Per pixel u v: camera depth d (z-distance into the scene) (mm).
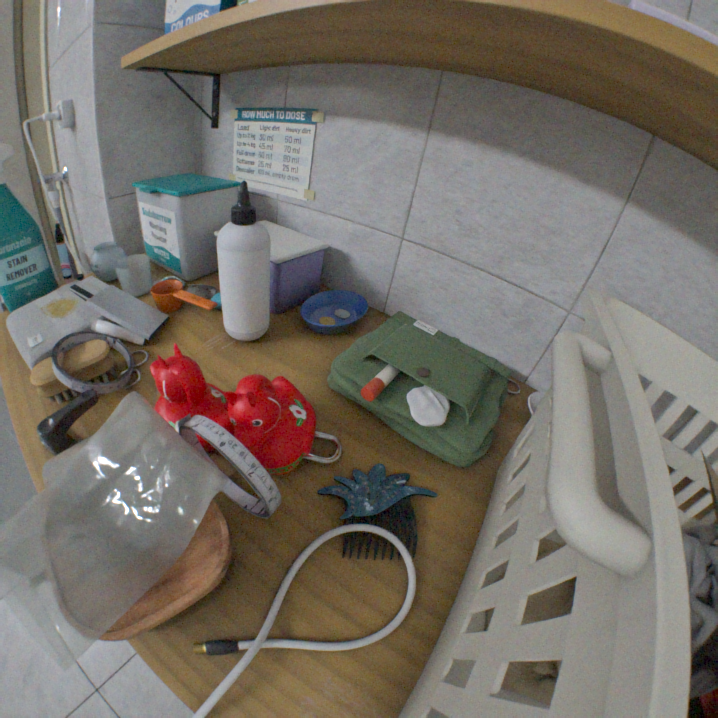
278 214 516
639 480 62
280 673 133
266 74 378
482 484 269
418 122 317
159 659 122
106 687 422
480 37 153
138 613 100
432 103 295
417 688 123
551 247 306
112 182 437
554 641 62
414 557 210
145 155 463
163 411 234
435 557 211
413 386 313
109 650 508
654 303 255
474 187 324
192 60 305
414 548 211
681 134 139
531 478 170
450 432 275
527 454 209
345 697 126
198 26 202
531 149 265
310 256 427
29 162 882
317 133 396
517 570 119
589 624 53
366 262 467
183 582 119
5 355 277
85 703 360
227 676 118
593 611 56
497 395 331
